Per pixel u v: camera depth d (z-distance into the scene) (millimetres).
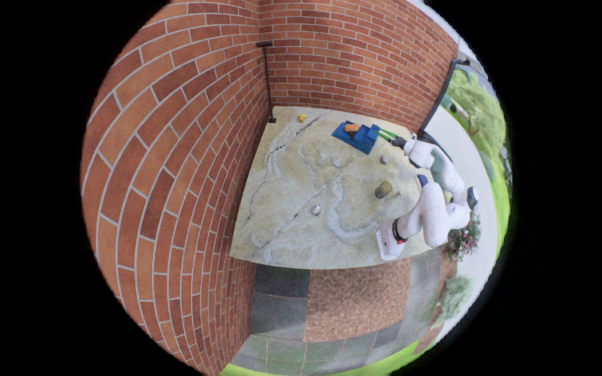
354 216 653
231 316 535
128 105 90
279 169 804
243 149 889
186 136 359
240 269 851
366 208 675
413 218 391
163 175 274
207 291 405
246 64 643
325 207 682
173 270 252
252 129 1003
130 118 113
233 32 362
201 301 332
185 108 317
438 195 292
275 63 894
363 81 940
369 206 681
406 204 677
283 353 558
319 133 986
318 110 1175
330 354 517
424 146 390
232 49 438
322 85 1058
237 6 226
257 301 1003
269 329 795
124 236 98
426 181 736
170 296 179
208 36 239
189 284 307
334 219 647
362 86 987
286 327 826
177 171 337
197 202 454
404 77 751
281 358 491
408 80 757
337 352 528
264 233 606
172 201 314
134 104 110
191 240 393
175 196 330
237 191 850
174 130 295
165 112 235
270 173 788
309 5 382
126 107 86
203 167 486
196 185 447
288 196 713
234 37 396
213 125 512
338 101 1183
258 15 457
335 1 307
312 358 491
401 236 449
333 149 900
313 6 388
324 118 1102
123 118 88
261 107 1125
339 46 699
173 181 320
